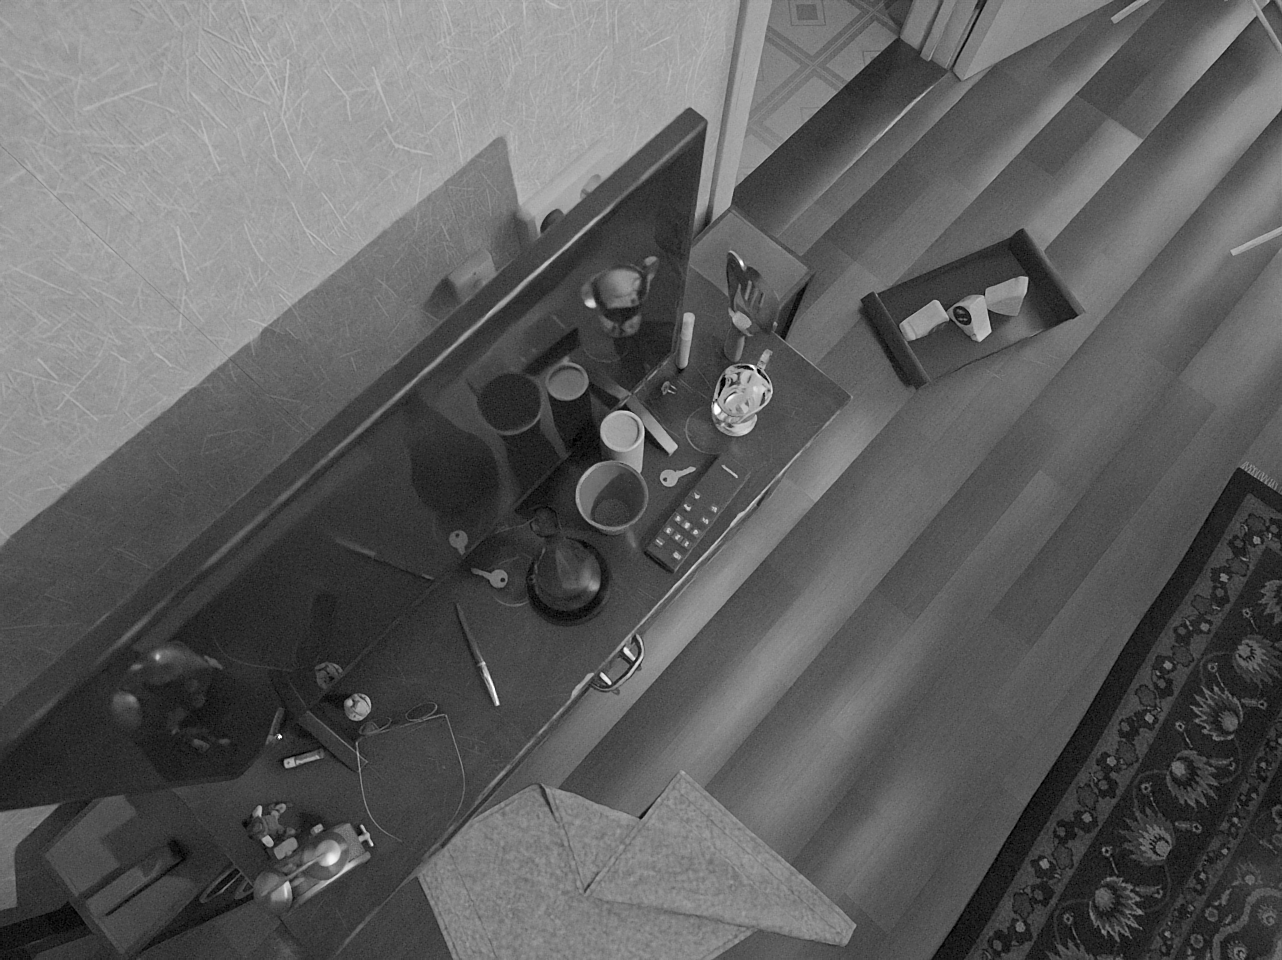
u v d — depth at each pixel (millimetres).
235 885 1234
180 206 606
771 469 1055
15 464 654
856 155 1955
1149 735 1542
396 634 984
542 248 613
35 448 659
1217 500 1696
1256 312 1839
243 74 571
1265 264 1878
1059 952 1427
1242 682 1575
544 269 611
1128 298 1846
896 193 1927
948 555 1655
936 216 1908
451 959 1420
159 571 534
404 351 992
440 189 828
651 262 767
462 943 1424
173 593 530
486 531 959
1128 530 1676
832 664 1585
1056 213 1915
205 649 614
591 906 1445
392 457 632
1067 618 1618
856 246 1880
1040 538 1668
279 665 750
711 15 1000
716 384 1092
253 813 854
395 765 938
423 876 1457
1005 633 1607
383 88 678
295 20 573
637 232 694
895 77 2028
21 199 513
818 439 1730
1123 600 1630
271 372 823
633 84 972
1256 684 1574
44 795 578
